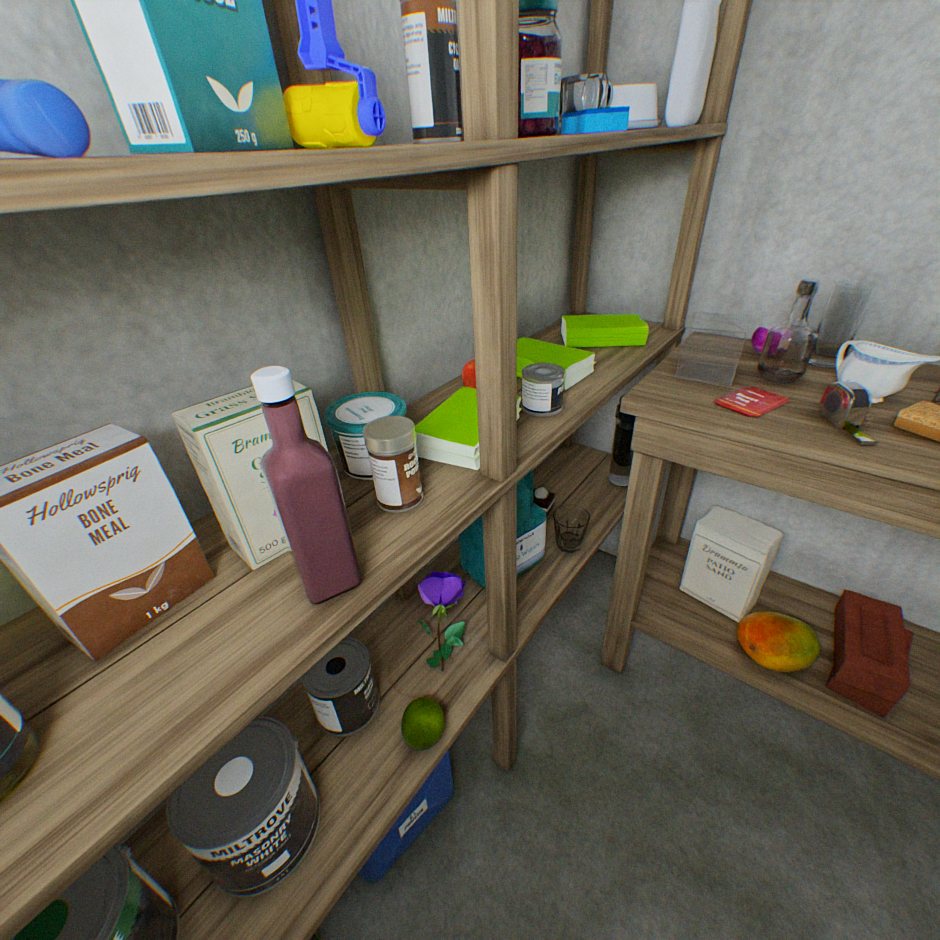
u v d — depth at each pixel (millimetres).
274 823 613
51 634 507
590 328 1097
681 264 1114
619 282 1267
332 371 772
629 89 876
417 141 621
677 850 1026
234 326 628
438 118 599
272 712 867
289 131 473
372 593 529
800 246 1016
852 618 1062
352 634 995
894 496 736
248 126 429
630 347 1103
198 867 690
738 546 1129
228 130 411
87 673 467
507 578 810
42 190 231
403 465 608
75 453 440
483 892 983
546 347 1017
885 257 951
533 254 1129
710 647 1161
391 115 721
